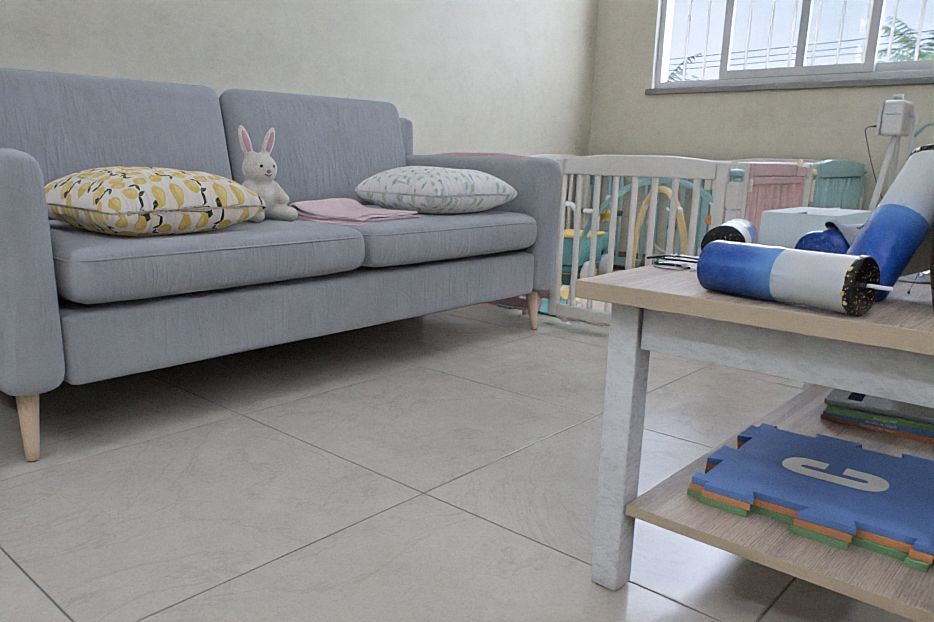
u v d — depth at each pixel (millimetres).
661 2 3782
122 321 1522
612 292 948
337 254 1873
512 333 2625
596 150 4145
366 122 2661
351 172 2599
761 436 1220
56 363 1426
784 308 818
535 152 3810
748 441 1197
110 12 2183
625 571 1083
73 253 1429
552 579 1106
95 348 1491
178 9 2329
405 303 2120
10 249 1329
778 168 2468
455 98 3309
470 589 1076
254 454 1537
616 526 1049
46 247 1378
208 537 1205
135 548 1167
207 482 1403
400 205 2301
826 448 1175
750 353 887
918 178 852
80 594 1044
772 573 1134
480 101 3434
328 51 2769
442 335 2575
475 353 2352
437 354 2331
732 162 3595
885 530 920
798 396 1530
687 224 3867
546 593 1070
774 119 3495
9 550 1153
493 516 1295
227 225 1716
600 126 4103
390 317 2087
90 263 1433
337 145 2554
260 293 1760
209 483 1399
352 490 1383
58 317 1424
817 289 784
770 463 1112
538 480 1442
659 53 3835
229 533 1218
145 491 1361
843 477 1068
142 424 1690
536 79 3707
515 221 2399
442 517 1287
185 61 2375
